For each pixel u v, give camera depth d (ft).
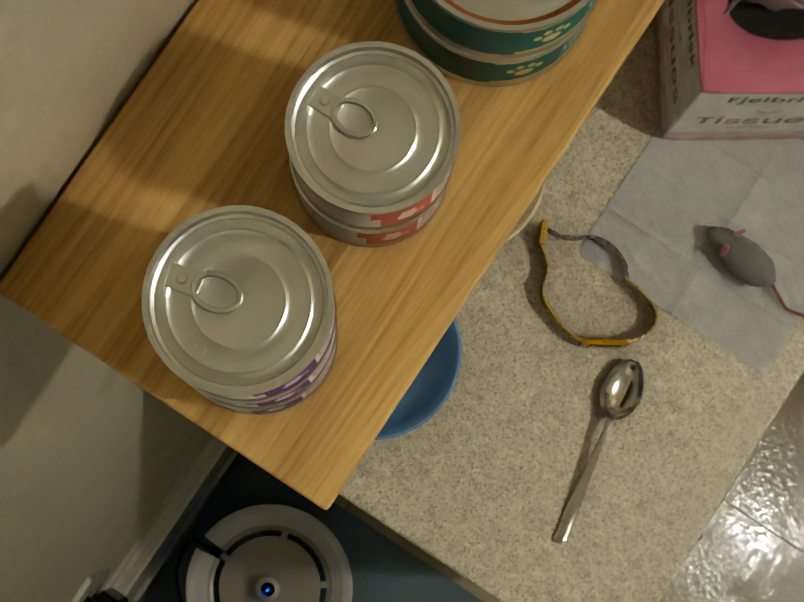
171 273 1.628
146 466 4.340
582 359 3.361
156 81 2.013
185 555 5.879
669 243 3.391
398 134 1.778
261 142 2.006
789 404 5.992
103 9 1.741
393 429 3.224
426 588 5.880
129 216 1.992
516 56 1.887
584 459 3.335
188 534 5.890
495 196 2.002
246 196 1.997
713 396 3.356
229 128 2.007
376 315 1.982
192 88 2.013
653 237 3.392
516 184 2.005
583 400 3.351
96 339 1.972
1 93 1.611
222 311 1.621
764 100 3.072
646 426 3.346
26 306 1.976
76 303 1.977
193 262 1.634
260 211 1.626
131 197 1.994
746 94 3.027
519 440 3.338
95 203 1.993
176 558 5.878
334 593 5.539
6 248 1.946
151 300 1.627
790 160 3.418
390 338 1.978
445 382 3.244
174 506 5.294
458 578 5.892
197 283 1.627
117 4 1.774
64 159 1.944
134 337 1.973
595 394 3.352
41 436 2.816
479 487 3.325
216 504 5.904
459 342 3.233
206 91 2.013
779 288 3.382
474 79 1.998
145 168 1.999
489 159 2.008
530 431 3.341
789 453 5.969
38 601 4.010
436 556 3.307
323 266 1.620
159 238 1.989
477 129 2.013
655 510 3.325
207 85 2.014
